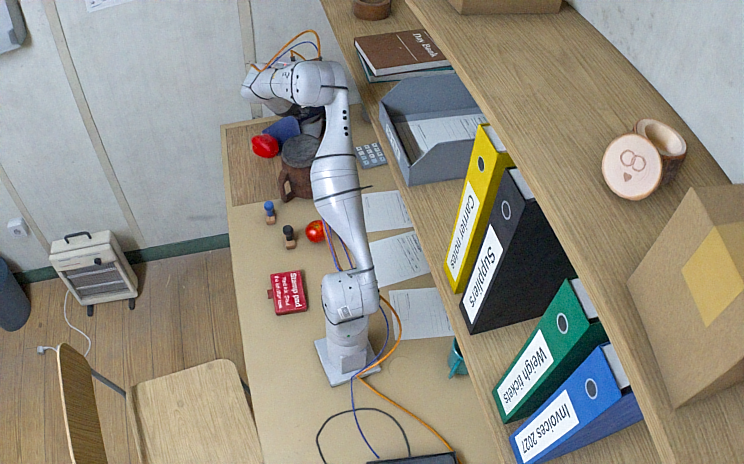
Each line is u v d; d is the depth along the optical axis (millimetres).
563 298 466
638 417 594
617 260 397
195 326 2079
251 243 1442
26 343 1952
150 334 2041
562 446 525
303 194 1528
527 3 652
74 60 1405
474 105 1079
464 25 629
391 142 986
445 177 937
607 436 641
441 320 1304
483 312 696
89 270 1885
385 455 1080
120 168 1821
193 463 1297
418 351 1249
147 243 2192
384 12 1317
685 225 298
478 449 1088
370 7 1291
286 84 980
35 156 1637
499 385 659
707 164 484
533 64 578
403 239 1464
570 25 658
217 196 2085
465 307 751
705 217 275
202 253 2316
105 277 2002
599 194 444
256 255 1417
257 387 1176
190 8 1408
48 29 1280
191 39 1496
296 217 1505
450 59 590
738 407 305
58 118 1552
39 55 1337
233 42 1552
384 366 1222
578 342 452
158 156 1833
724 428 296
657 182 410
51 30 1282
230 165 1634
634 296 368
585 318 431
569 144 486
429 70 1134
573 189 447
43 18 1243
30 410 1752
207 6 1420
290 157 1416
